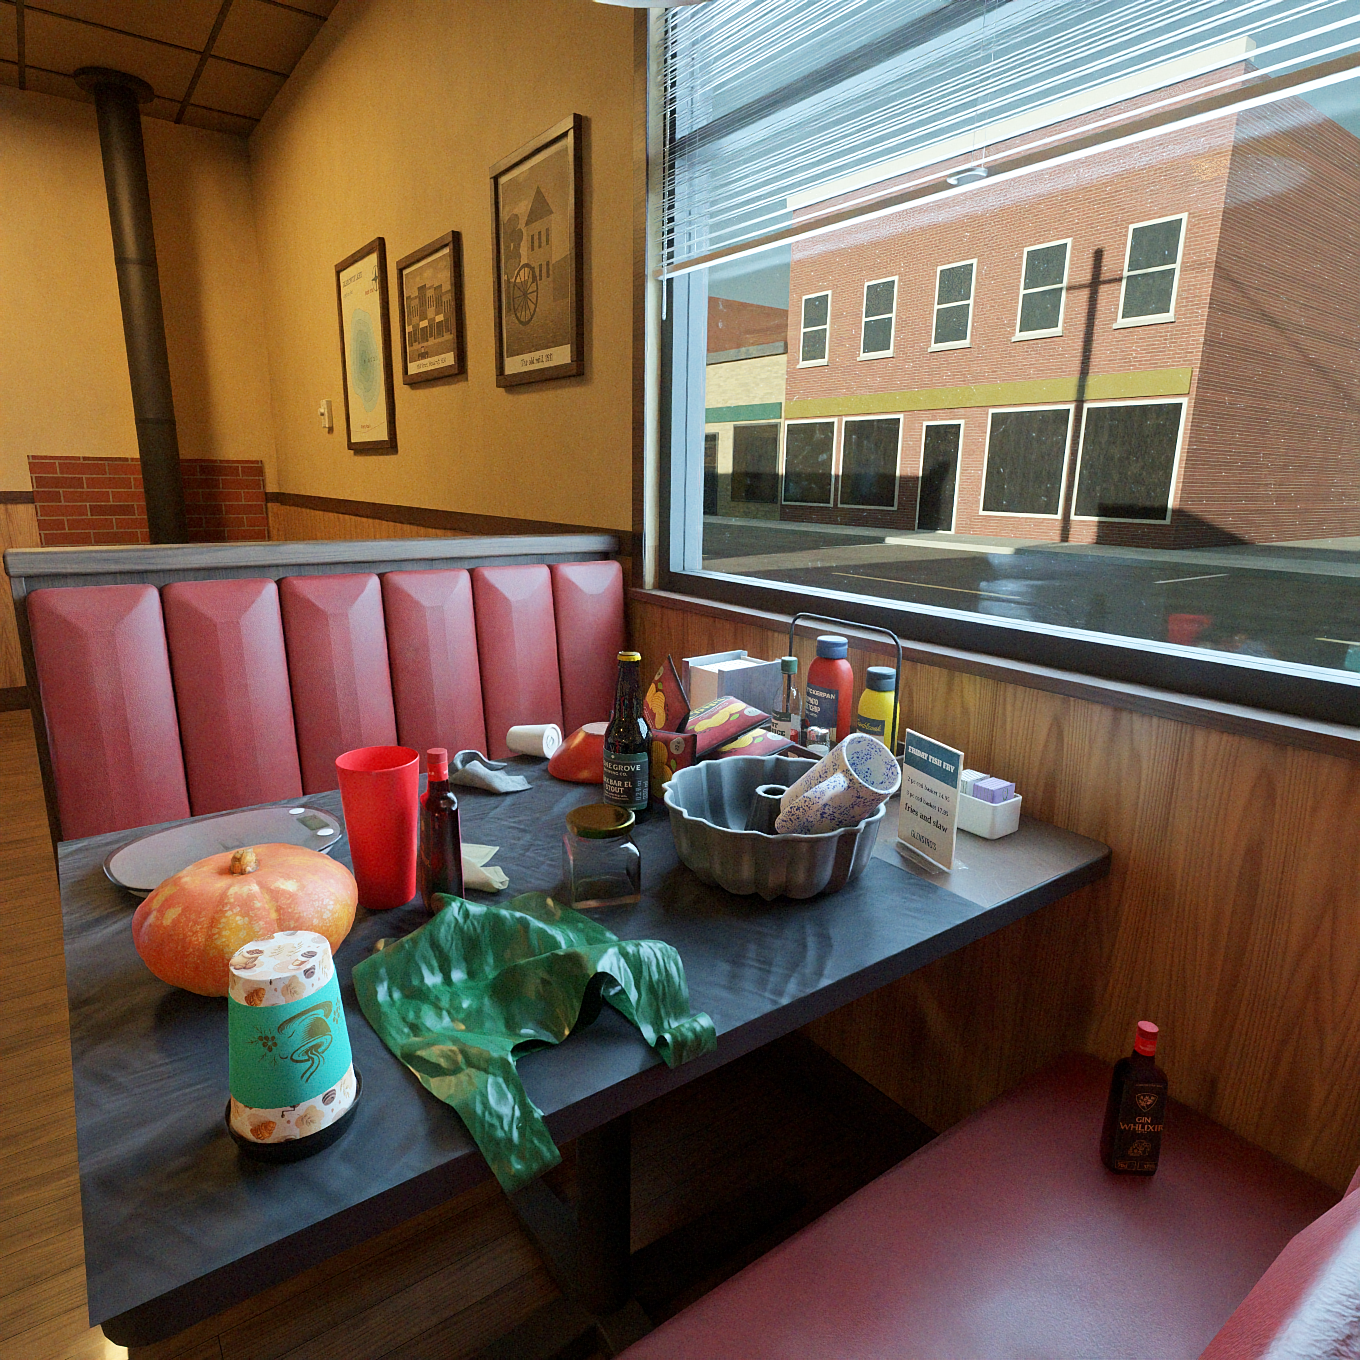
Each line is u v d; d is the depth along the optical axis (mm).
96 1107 625
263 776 1546
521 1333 1189
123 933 858
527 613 1832
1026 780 1245
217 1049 689
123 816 1423
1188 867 1076
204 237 4399
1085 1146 996
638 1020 712
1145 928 1130
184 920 726
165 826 1115
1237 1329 229
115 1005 743
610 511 2062
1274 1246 868
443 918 796
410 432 3072
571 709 1923
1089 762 1164
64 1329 1230
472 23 2315
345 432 3699
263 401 4704
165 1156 581
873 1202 930
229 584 1508
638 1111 1672
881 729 1280
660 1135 1612
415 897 941
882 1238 878
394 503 3304
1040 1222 890
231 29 3326
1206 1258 851
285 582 1563
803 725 1447
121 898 927
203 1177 565
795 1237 894
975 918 926
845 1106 1640
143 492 4445
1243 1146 1017
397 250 2955
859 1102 1607
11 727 4038
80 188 4074
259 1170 571
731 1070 1792
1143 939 1134
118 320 4258
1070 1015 1235
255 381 4662
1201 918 1071
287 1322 1246
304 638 1580
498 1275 1325
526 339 2266
